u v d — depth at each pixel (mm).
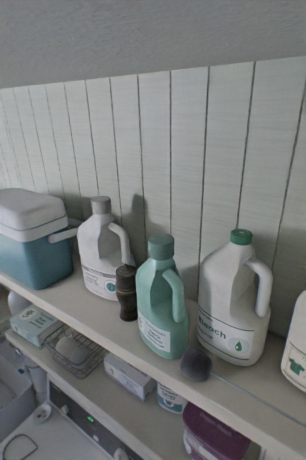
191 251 709
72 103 765
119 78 647
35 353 1016
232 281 497
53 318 1084
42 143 911
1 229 782
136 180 731
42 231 764
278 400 500
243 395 510
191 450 686
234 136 542
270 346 612
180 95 576
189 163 621
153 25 258
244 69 490
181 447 725
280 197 533
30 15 223
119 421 789
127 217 802
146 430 765
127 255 723
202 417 667
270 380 537
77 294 799
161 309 560
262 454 602
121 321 694
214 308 545
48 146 898
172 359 580
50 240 782
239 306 530
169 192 682
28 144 959
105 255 732
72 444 1246
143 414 805
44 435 1283
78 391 876
